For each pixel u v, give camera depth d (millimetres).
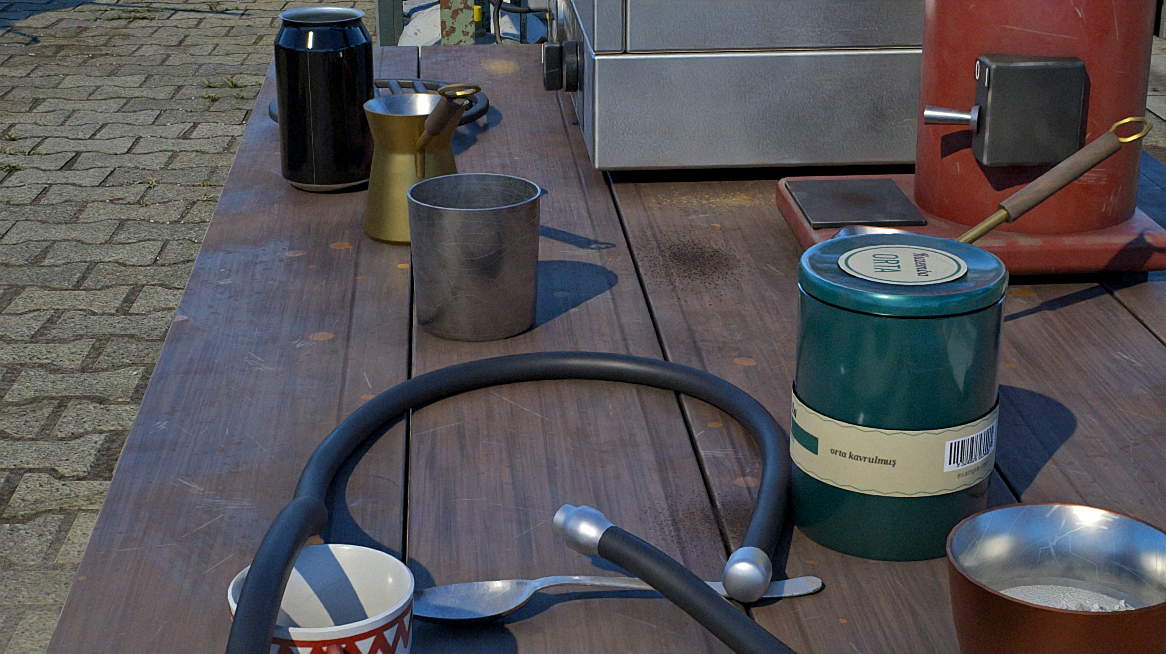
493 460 862
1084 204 1078
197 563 766
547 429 896
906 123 1286
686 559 769
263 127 1452
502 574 757
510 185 1039
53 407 2963
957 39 1071
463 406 923
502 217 983
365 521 803
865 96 1278
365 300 1071
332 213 1234
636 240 1177
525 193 1032
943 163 1099
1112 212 1090
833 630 713
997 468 858
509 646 703
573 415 912
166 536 790
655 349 996
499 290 997
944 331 732
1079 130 1049
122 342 3233
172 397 935
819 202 1127
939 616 723
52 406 2967
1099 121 1063
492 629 715
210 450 873
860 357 741
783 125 1280
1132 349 994
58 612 2340
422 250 999
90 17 6030
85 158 4382
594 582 723
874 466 752
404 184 1159
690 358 983
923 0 1258
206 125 4678
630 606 731
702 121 1275
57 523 2573
